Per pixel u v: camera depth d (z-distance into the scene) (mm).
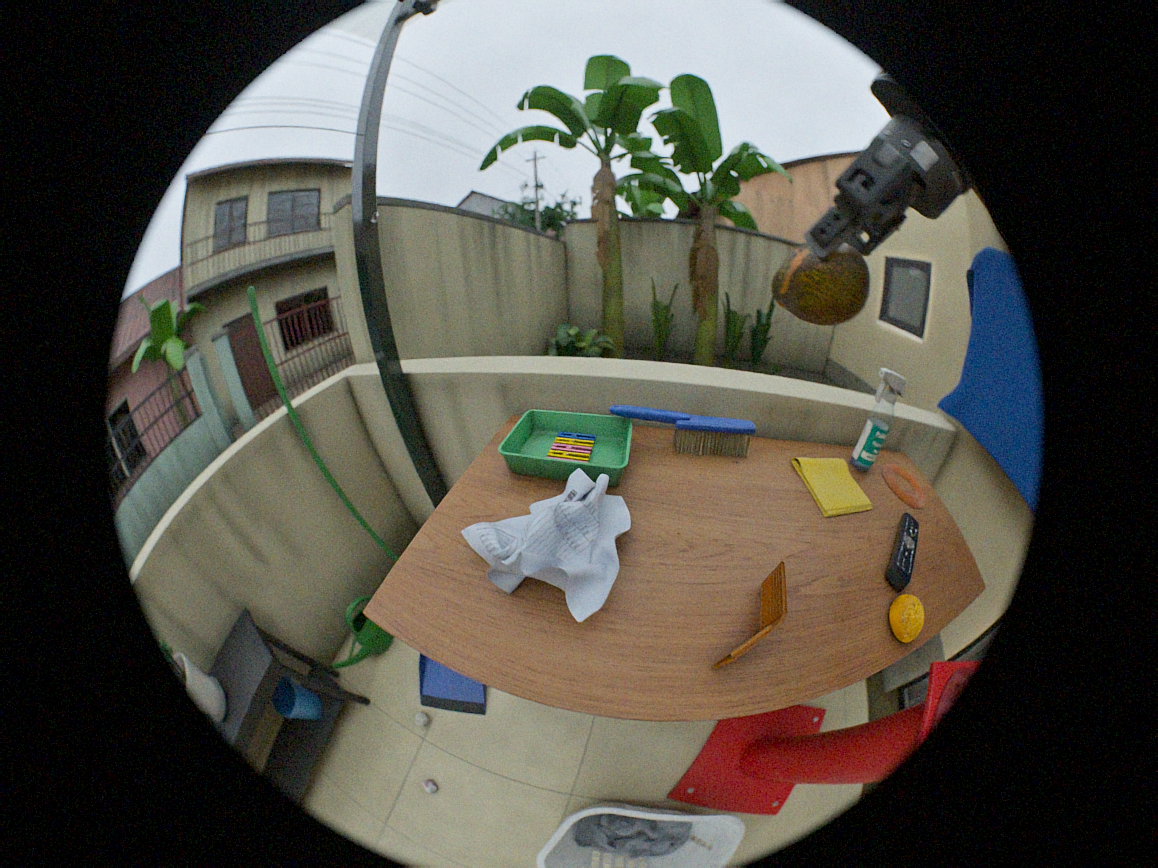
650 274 2970
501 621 230
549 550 277
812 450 438
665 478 415
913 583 124
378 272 476
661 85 764
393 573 265
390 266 817
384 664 571
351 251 614
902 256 892
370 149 280
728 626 203
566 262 3124
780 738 224
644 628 219
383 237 730
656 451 477
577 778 306
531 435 528
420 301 1042
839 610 166
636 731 446
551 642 212
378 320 518
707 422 440
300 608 451
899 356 1319
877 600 146
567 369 573
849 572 202
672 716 133
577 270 3153
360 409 804
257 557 346
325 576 602
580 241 2935
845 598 175
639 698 155
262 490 412
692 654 186
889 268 1166
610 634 217
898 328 1266
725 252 2553
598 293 3259
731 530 313
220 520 242
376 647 584
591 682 174
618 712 145
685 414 453
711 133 1408
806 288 130
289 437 523
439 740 371
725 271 2681
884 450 393
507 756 367
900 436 371
